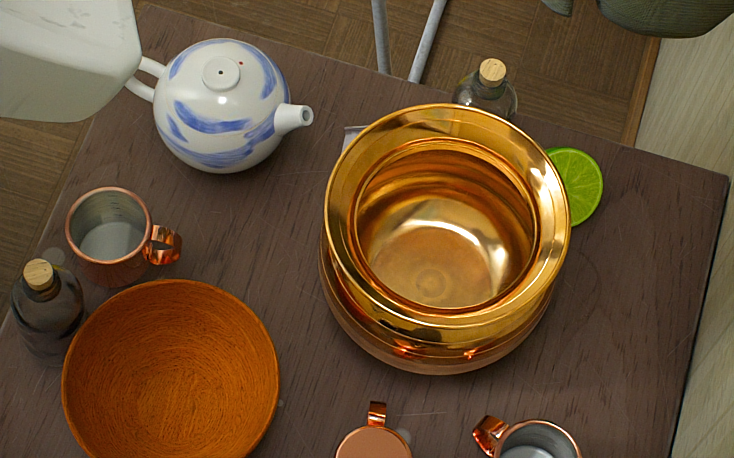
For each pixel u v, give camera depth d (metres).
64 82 0.491
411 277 0.953
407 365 0.883
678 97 1.515
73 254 0.948
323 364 0.930
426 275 0.954
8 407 0.903
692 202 0.998
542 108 1.941
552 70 1.967
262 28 1.960
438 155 0.950
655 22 0.946
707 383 0.877
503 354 0.892
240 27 1.958
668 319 0.961
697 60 1.442
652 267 0.975
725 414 0.797
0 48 0.470
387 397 0.924
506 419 0.924
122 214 0.949
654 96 1.793
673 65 1.670
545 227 0.870
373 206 0.959
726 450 0.767
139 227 0.955
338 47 1.957
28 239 1.809
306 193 0.979
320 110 1.006
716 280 0.953
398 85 1.019
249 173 0.982
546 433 0.890
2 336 0.922
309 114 0.935
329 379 0.926
